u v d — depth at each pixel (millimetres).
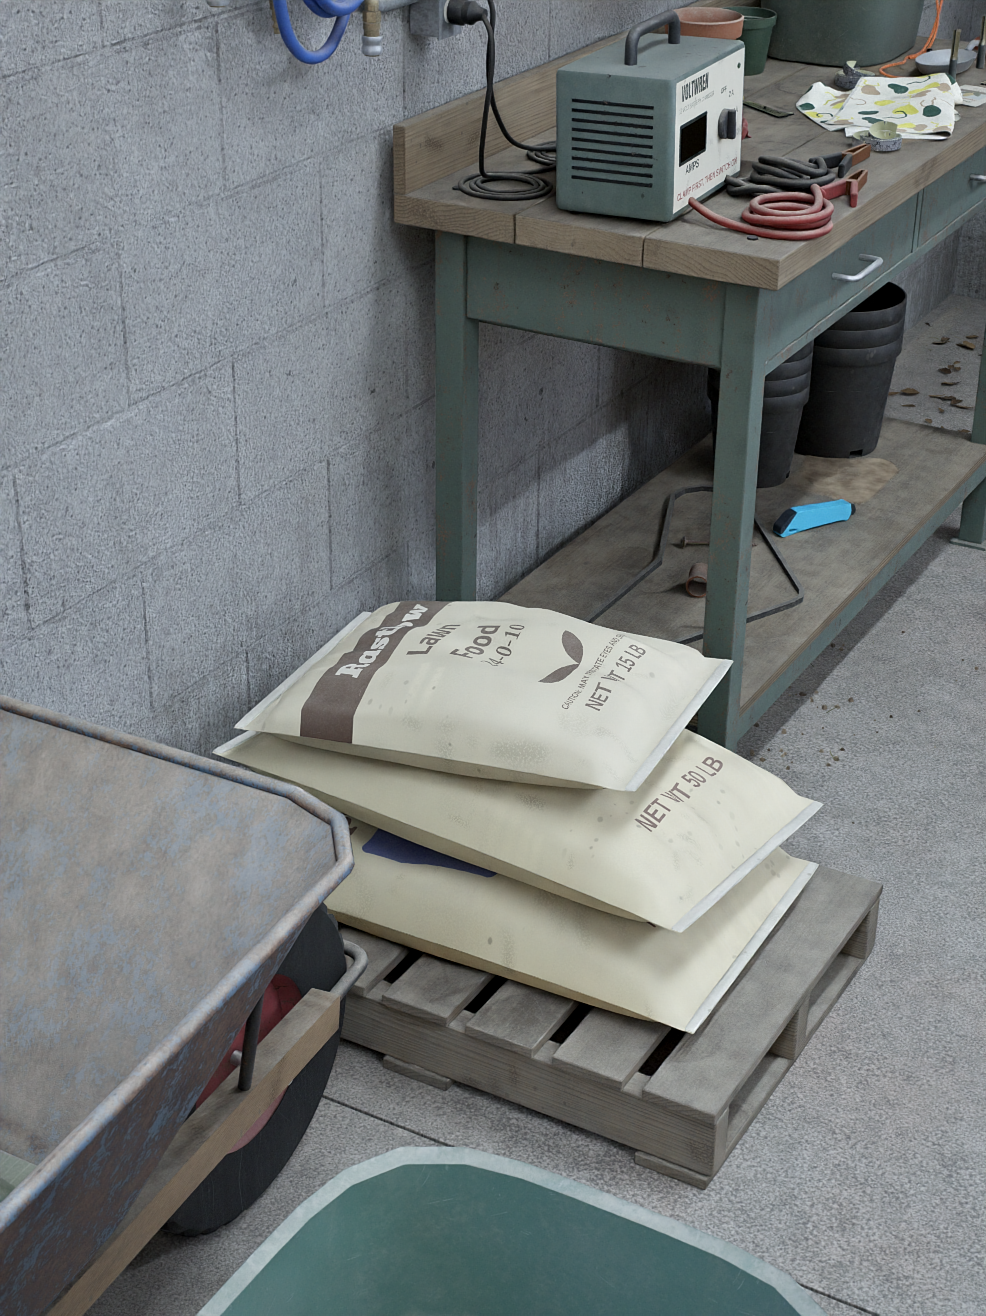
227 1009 1779
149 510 2576
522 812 2510
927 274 5063
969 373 4787
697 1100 2409
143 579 2600
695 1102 2406
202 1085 1843
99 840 2045
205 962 1959
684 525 3567
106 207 2371
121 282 2426
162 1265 2330
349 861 1888
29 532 2388
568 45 3223
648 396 3805
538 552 3559
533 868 2491
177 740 2749
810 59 3525
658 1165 2461
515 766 2463
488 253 2868
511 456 3387
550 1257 1627
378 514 3061
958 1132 2536
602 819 2497
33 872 2057
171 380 2552
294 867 1955
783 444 3670
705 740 2712
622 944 2519
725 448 2800
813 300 2879
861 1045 2677
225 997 1721
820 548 3493
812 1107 2572
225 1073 2326
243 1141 2363
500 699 2494
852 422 3782
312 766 2632
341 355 2872
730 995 2581
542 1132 2526
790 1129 2536
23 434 2339
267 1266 1538
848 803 3180
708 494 3681
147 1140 1776
